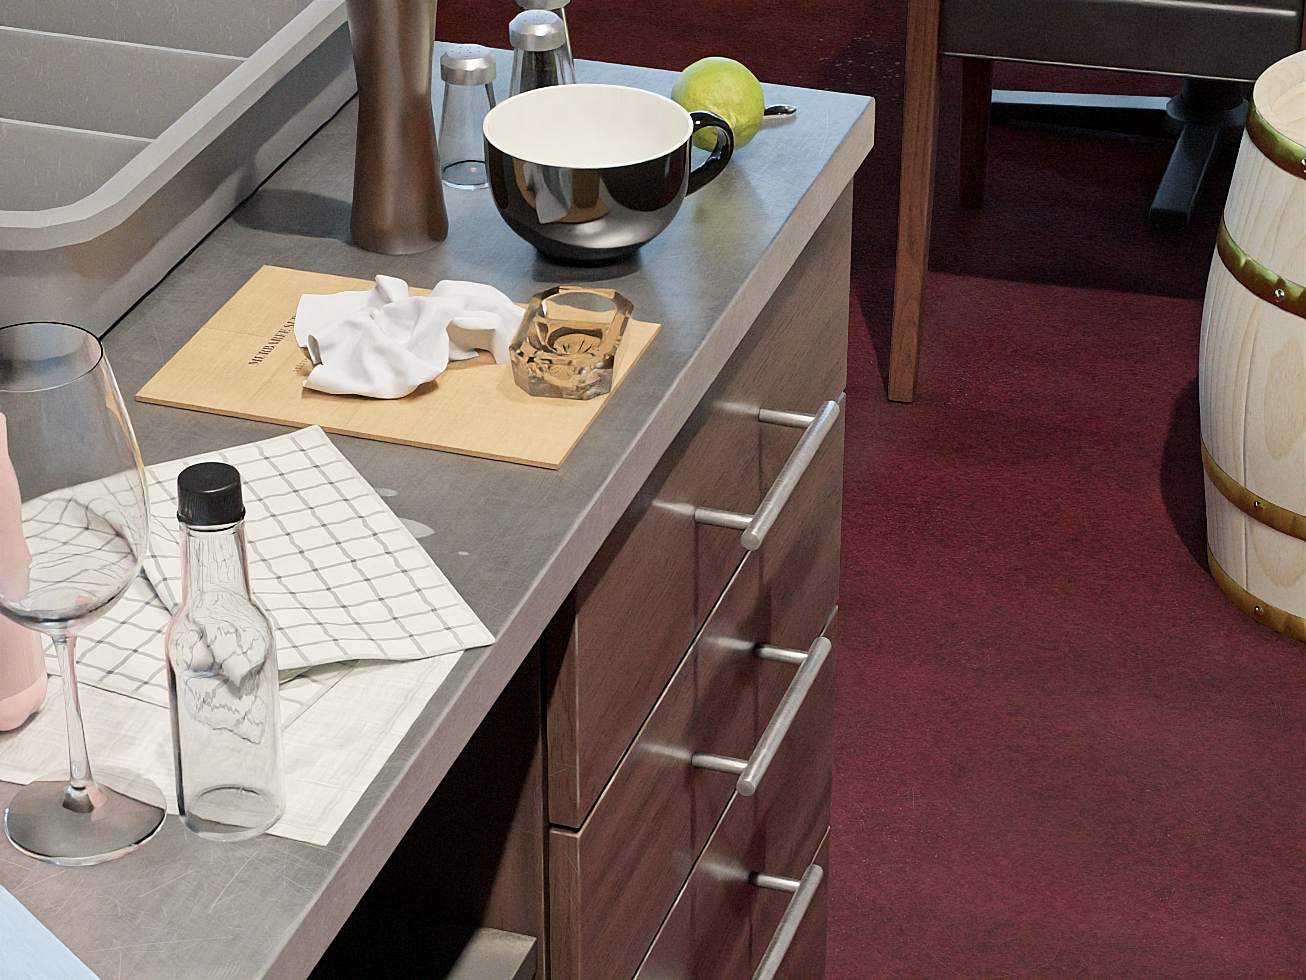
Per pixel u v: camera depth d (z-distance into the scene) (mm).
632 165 1878
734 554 2030
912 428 3662
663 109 1959
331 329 1798
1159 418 3683
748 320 1935
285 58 1960
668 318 1876
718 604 2014
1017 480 3561
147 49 1982
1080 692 3203
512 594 1618
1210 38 3501
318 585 1621
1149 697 3195
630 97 1971
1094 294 3950
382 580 1626
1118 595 3358
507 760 1794
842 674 3230
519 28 2044
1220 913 2898
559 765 1787
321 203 2009
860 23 4695
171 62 1979
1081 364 3794
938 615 3324
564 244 1906
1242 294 3174
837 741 3129
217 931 1385
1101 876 2945
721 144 1966
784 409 2092
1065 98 4363
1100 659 3254
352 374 1794
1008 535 3461
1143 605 3341
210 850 1435
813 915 2412
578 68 2193
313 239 1966
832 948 2855
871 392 3735
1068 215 4142
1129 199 4184
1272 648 3271
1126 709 3177
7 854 1432
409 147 1922
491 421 1763
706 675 2011
